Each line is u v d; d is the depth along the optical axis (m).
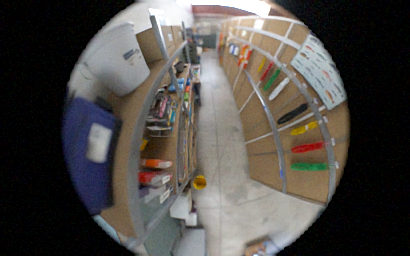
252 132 1.502
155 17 0.106
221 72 3.003
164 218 0.604
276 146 0.789
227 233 0.889
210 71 3.024
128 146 0.154
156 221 0.148
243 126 1.916
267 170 0.963
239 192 1.359
